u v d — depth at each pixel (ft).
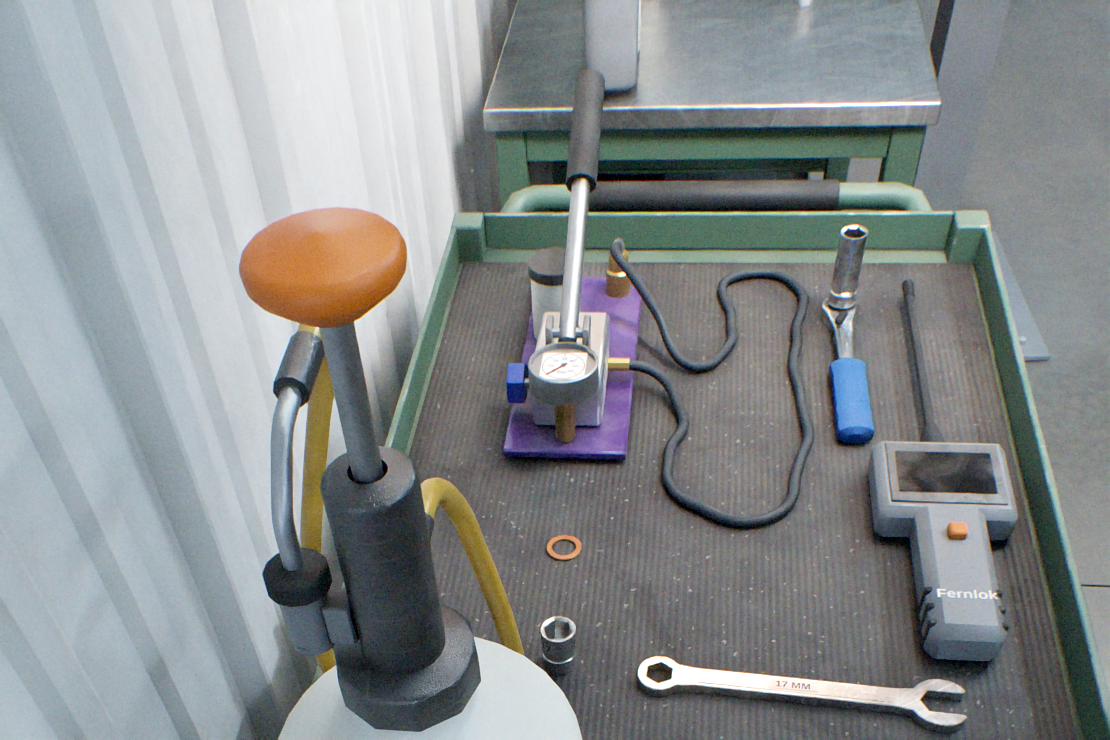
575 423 2.955
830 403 3.015
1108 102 9.920
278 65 2.596
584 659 2.518
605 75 4.056
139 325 1.878
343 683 1.432
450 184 4.254
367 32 3.065
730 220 3.451
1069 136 9.600
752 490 2.824
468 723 1.498
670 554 2.704
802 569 2.641
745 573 2.646
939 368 3.074
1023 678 2.393
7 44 1.519
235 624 2.441
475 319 3.388
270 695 2.646
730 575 2.646
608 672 2.489
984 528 2.545
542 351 2.812
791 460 2.884
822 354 3.152
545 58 4.346
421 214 4.052
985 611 2.370
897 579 2.598
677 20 4.476
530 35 4.491
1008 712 2.341
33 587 1.688
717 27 4.406
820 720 2.364
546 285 3.049
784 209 3.657
